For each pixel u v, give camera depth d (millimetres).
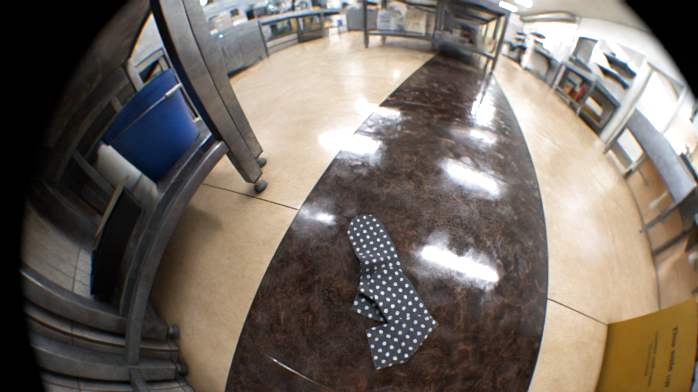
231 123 238
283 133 519
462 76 820
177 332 281
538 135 582
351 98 600
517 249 365
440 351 298
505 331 304
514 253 361
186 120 201
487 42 745
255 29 895
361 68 798
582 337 274
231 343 295
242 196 423
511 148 504
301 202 407
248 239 377
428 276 346
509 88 870
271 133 527
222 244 374
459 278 344
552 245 369
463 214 394
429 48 1334
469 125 537
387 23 914
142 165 151
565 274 340
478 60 1324
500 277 343
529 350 285
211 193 439
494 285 338
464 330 310
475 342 301
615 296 298
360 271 351
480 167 453
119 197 131
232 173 462
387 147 471
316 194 414
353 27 2737
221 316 314
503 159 475
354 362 294
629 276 317
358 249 363
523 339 295
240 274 348
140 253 167
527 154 502
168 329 250
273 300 330
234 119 284
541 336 292
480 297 330
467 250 364
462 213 395
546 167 487
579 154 599
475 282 341
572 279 334
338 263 356
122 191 136
